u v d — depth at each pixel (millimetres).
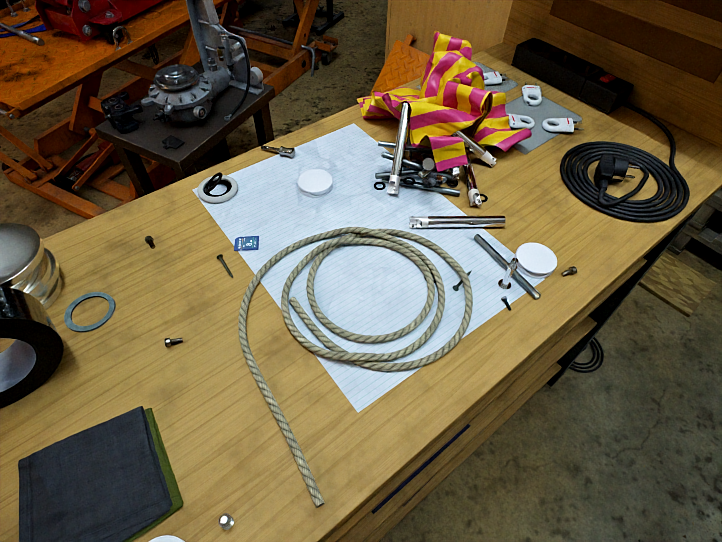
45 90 1337
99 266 580
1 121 2191
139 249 599
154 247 599
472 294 552
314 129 773
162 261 587
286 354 507
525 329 532
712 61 710
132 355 503
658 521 1160
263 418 461
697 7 692
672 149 745
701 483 1219
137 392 476
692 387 1391
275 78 2298
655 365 1436
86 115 2042
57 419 457
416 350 512
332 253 600
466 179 681
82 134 2060
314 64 2532
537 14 893
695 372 1423
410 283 571
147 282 566
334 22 2894
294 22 2865
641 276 950
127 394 475
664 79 775
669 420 1326
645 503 1186
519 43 954
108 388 478
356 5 3095
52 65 1459
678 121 789
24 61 1471
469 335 526
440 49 764
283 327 529
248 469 431
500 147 711
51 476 416
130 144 1431
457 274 582
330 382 487
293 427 456
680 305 1563
